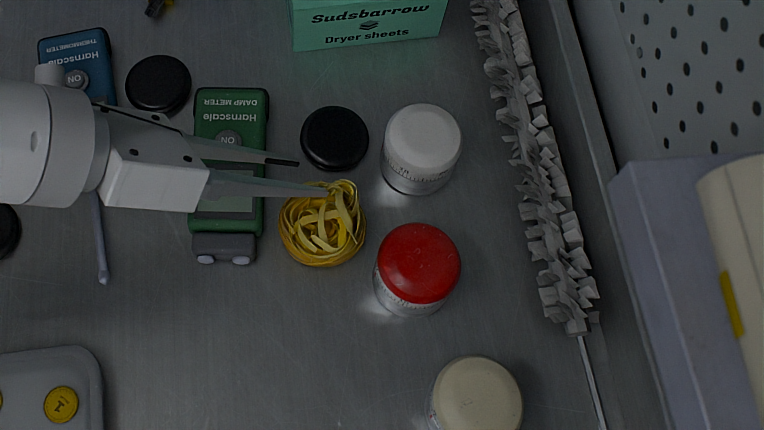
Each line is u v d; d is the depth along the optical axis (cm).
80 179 52.0
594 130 66.9
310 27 76.2
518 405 59.2
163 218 72.8
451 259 64.1
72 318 69.2
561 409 64.5
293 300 69.1
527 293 68.6
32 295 70.2
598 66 69.9
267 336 67.9
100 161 53.6
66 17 82.7
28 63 80.5
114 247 71.8
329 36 78.0
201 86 78.6
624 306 62.2
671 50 52.9
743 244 32.3
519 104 73.3
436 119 69.3
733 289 32.6
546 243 68.0
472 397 59.3
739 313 32.2
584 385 65.2
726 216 33.2
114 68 79.9
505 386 59.6
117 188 53.1
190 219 70.1
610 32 67.1
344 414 65.0
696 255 36.0
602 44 68.8
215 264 70.8
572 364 66.0
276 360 67.0
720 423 33.0
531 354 66.4
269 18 81.8
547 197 69.3
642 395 60.3
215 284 70.0
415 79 78.1
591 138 66.6
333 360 66.8
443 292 63.3
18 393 66.2
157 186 54.5
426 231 65.1
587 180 67.3
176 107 77.0
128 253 71.5
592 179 66.3
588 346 66.6
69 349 65.9
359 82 78.1
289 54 79.8
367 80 78.2
